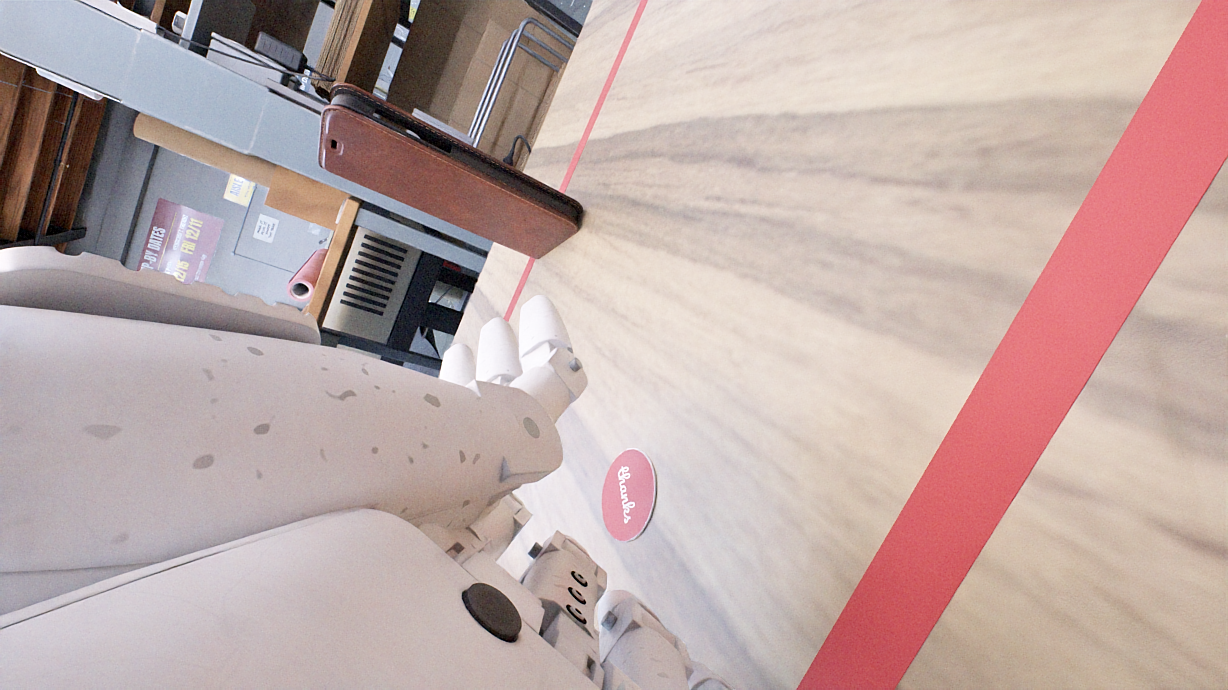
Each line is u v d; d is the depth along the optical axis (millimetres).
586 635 63
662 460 180
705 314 185
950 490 100
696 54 258
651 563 168
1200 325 79
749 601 131
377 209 933
